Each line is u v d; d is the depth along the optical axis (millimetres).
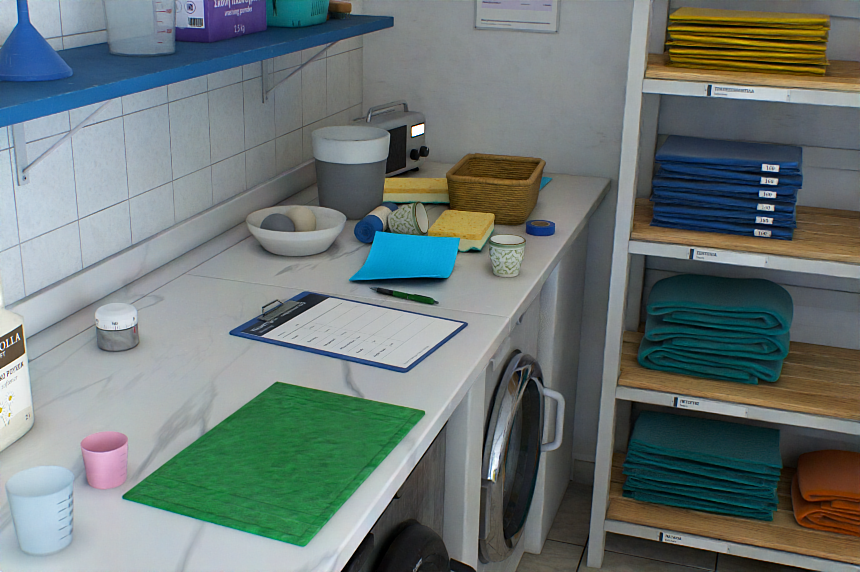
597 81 2746
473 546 1991
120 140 1881
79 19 1731
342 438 1374
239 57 1713
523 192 2317
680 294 2556
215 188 2228
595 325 2952
